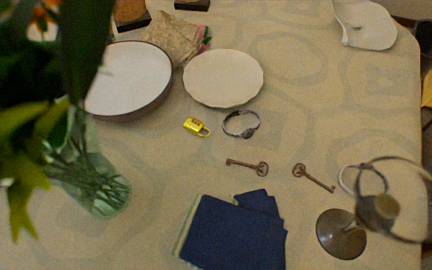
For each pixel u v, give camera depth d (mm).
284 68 626
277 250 394
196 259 382
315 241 412
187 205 449
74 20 170
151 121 549
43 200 459
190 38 619
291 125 535
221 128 535
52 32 728
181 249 393
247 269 376
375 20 675
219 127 536
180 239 408
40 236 426
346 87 588
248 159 495
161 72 610
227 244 397
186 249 389
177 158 500
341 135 519
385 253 398
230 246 396
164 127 540
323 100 569
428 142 827
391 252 396
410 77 586
